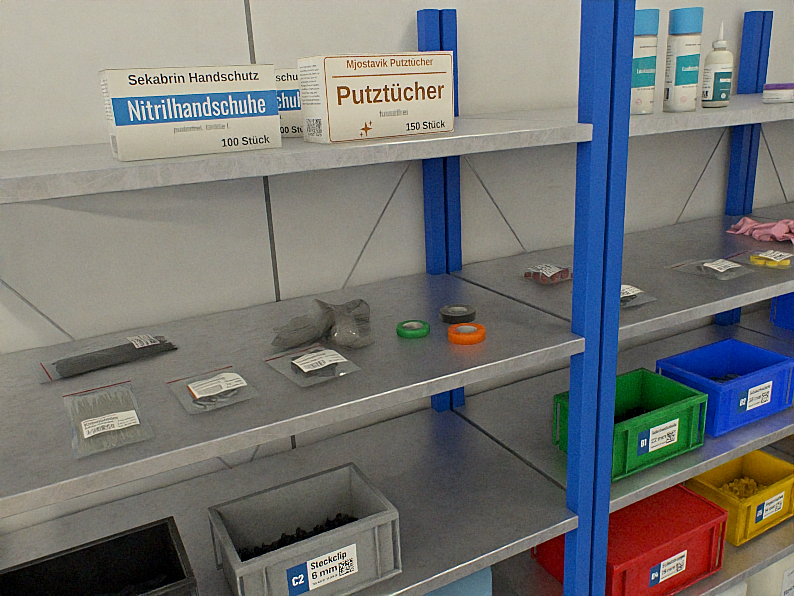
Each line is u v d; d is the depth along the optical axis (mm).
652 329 1381
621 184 1241
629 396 1744
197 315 1565
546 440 1712
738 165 2246
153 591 1049
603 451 1399
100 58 1347
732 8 2144
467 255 1888
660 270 1708
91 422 1011
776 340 2264
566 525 1401
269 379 1179
